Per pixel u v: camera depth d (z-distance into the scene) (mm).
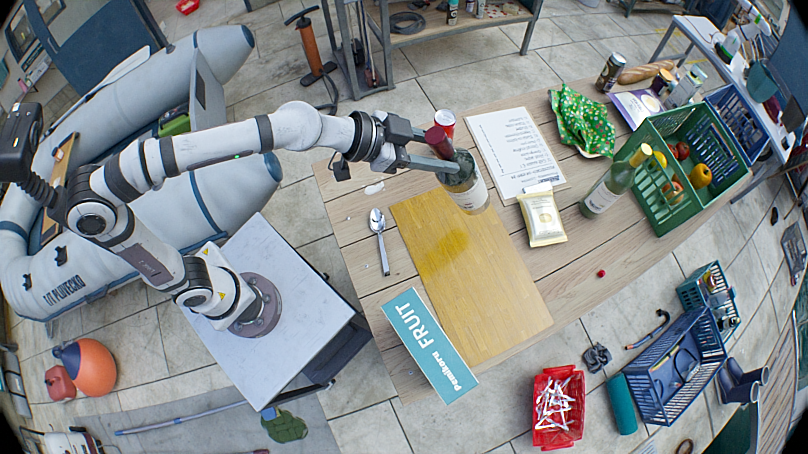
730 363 1257
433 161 484
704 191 871
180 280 464
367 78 2047
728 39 1276
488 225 849
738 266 1569
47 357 1370
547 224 804
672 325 1448
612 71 943
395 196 892
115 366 1369
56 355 1006
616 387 1296
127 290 1636
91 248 994
